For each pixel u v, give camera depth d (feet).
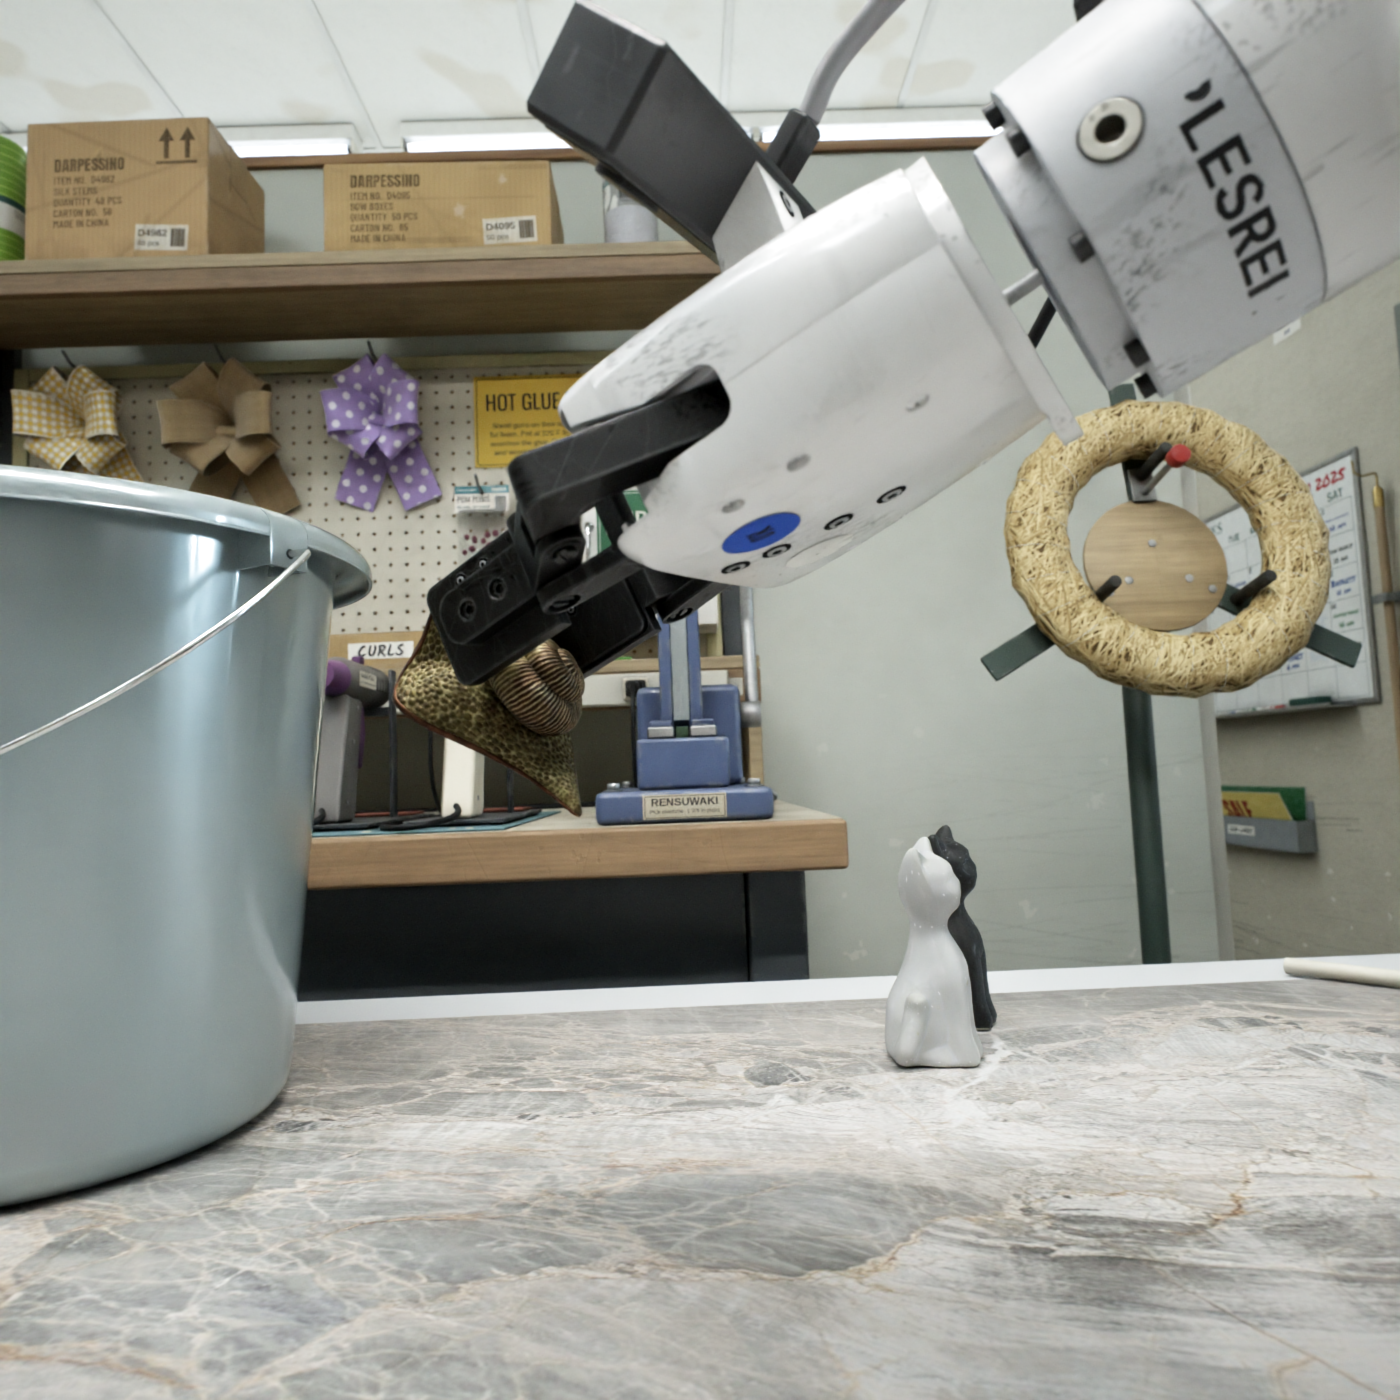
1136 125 0.595
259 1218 1.135
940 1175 1.182
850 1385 0.787
